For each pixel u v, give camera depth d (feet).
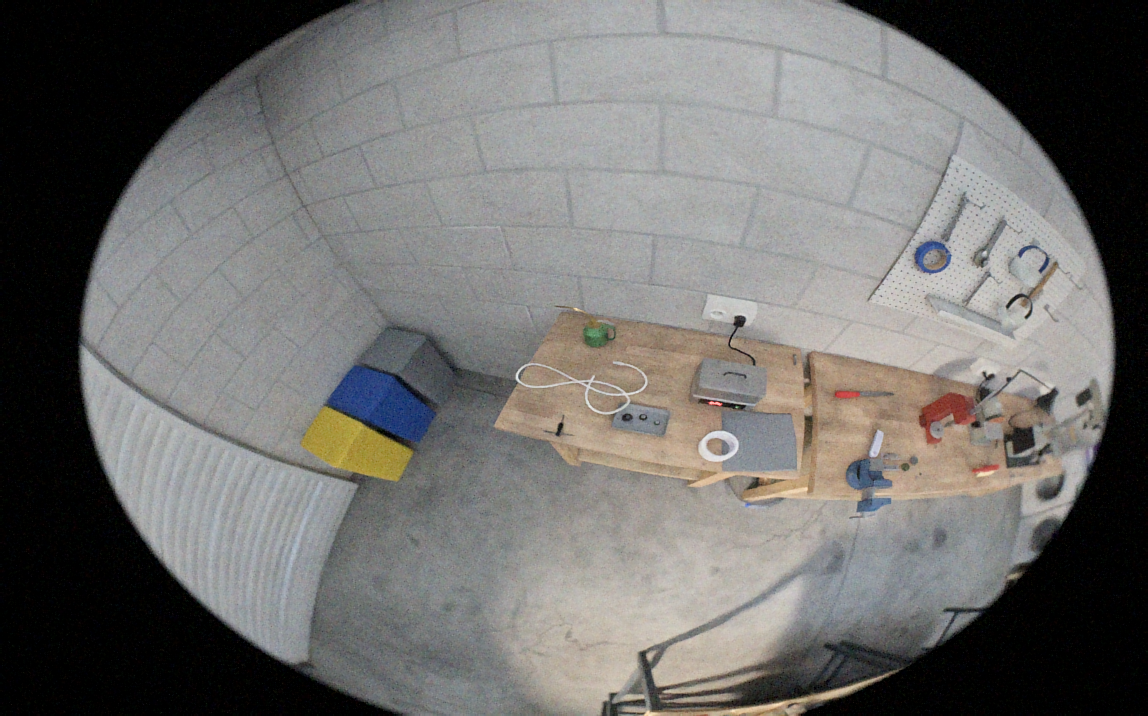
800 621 2.676
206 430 2.044
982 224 1.157
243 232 2.254
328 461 3.660
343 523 4.327
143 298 1.021
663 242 2.749
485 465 5.459
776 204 2.050
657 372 3.396
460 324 5.100
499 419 3.073
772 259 2.561
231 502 2.122
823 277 2.531
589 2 0.622
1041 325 1.395
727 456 2.565
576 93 1.528
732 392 2.717
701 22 0.703
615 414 3.011
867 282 2.373
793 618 2.777
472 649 2.591
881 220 1.769
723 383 2.763
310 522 3.592
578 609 3.462
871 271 2.252
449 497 4.981
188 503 1.300
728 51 0.924
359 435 4.089
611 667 2.397
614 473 5.322
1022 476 1.485
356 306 4.838
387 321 5.712
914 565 2.807
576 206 2.591
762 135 1.534
